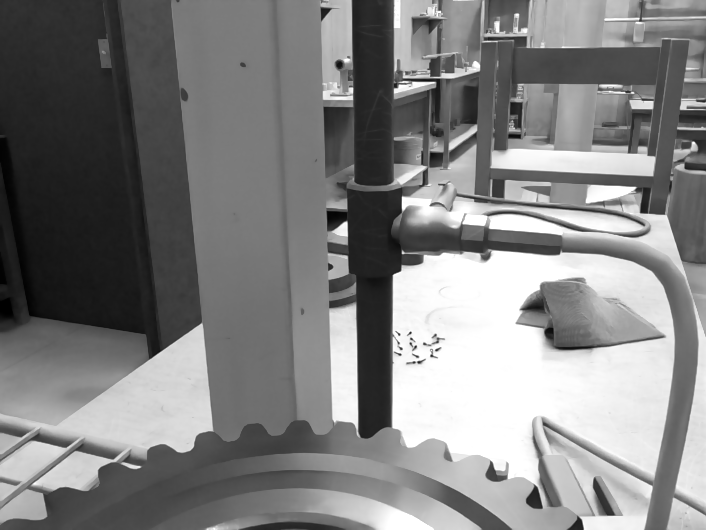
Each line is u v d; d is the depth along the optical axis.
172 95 2.411
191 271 2.638
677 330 0.321
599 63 1.821
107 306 3.005
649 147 1.814
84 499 0.143
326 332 0.421
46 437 0.355
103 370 2.658
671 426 0.336
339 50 5.531
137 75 2.276
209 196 0.359
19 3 2.659
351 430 0.167
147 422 0.725
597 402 0.751
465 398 0.764
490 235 0.335
